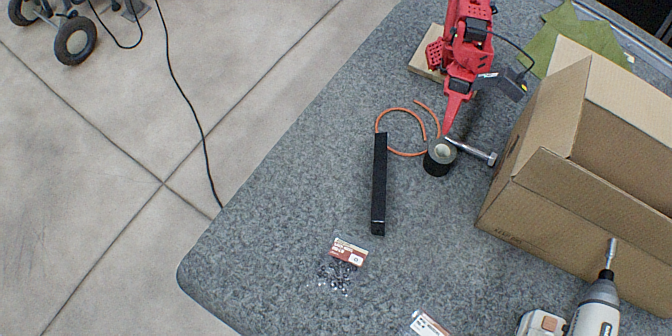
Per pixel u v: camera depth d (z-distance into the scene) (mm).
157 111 1811
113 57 1965
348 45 1999
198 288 690
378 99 865
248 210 750
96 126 1773
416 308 673
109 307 1406
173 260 1505
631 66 947
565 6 1008
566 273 697
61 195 1609
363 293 685
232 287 683
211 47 1987
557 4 1035
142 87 1874
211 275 691
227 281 688
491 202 661
